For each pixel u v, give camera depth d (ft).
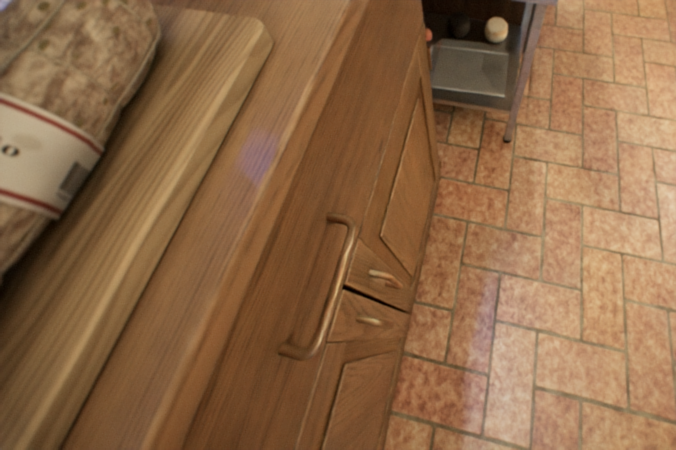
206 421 0.604
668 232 3.491
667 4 4.993
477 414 2.836
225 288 0.557
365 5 0.938
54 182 0.480
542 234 3.509
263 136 0.665
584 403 2.858
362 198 1.242
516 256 3.408
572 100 4.251
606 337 3.074
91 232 0.521
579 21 4.866
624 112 4.165
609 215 3.581
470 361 3.008
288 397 0.901
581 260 3.386
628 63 4.504
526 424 2.800
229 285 0.565
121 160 0.576
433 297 3.249
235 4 0.837
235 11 0.825
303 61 0.750
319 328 0.833
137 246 0.516
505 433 2.776
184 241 0.574
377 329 1.777
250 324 0.689
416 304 3.226
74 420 0.465
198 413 0.581
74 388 0.454
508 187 3.749
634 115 4.136
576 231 3.511
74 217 0.532
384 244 1.737
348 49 0.943
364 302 1.467
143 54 0.608
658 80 4.368
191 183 0.595
